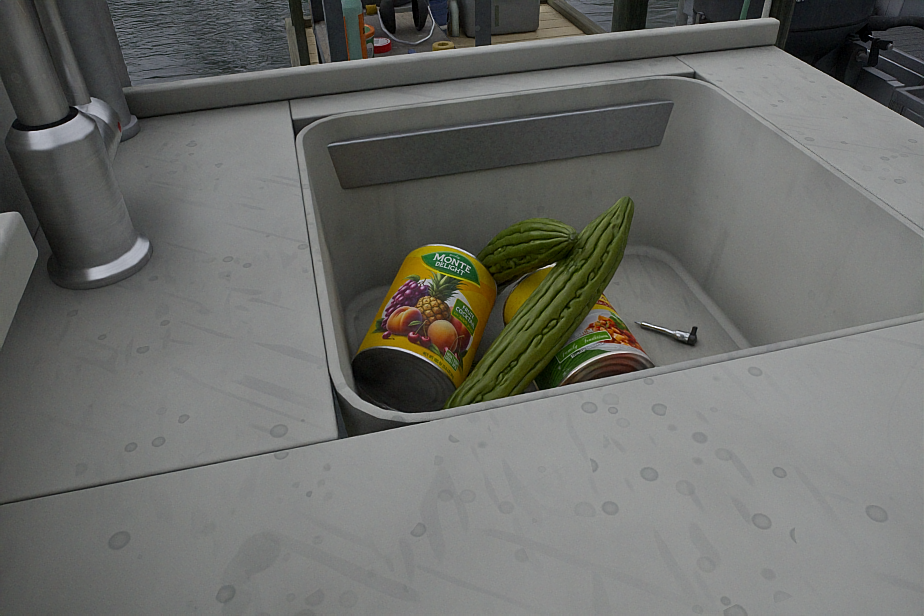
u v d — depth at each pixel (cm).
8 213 16.9
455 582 22.6
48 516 25.0
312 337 32.4
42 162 32.1
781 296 50.0
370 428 29.5
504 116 55.5
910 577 22.2
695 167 58.6
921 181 42.3
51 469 26.7
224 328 33.1
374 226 58.1
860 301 42.8
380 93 55.4
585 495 25.1
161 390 29.9
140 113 52.7
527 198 60.1
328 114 52.7
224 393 29.7
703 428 27.4
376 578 22.8
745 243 53.4
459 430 27.7
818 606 21.5
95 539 24.2
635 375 29.9
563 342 44.1
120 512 25.0
